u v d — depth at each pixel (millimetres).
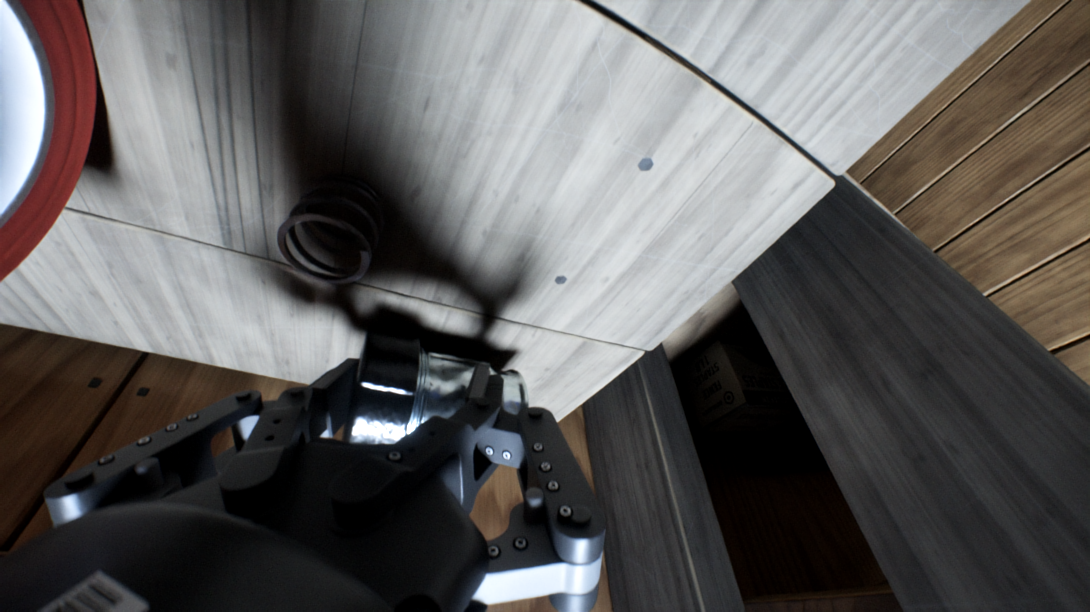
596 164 125
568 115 111
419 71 97
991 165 603
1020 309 530
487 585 65
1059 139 519
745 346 332
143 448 81
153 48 82
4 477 137
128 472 73
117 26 77
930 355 118
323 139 109
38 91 71
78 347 184
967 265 612
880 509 119
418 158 118
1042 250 517
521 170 125
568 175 128
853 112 113
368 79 97
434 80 100
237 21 81
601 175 129
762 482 380
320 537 63
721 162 127
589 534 68
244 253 143
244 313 170
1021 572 83
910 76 103
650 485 233
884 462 122
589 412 326
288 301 166
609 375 242
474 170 124
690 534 199
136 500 72
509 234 146
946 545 99
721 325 318
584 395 262
